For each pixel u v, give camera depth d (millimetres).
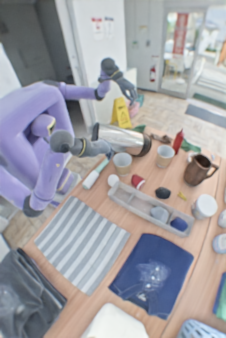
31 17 1607
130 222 583
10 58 1796
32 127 440
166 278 408
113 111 2102
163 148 733
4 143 329
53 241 531
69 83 2938
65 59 2365
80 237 535
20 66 2056
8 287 311
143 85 3405
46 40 2118
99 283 422
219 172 706
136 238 537
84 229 565
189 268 412
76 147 331
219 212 559
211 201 514
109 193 683
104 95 711
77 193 694
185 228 496
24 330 253
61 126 614
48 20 1688
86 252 502
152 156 818
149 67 2877
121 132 647
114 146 648
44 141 545
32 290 317
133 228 565
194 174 581
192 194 639
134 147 691
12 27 1481
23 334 235
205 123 2335
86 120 2033
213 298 338
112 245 518
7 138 332
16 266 360
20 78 2205
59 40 2002
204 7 1341
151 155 823
